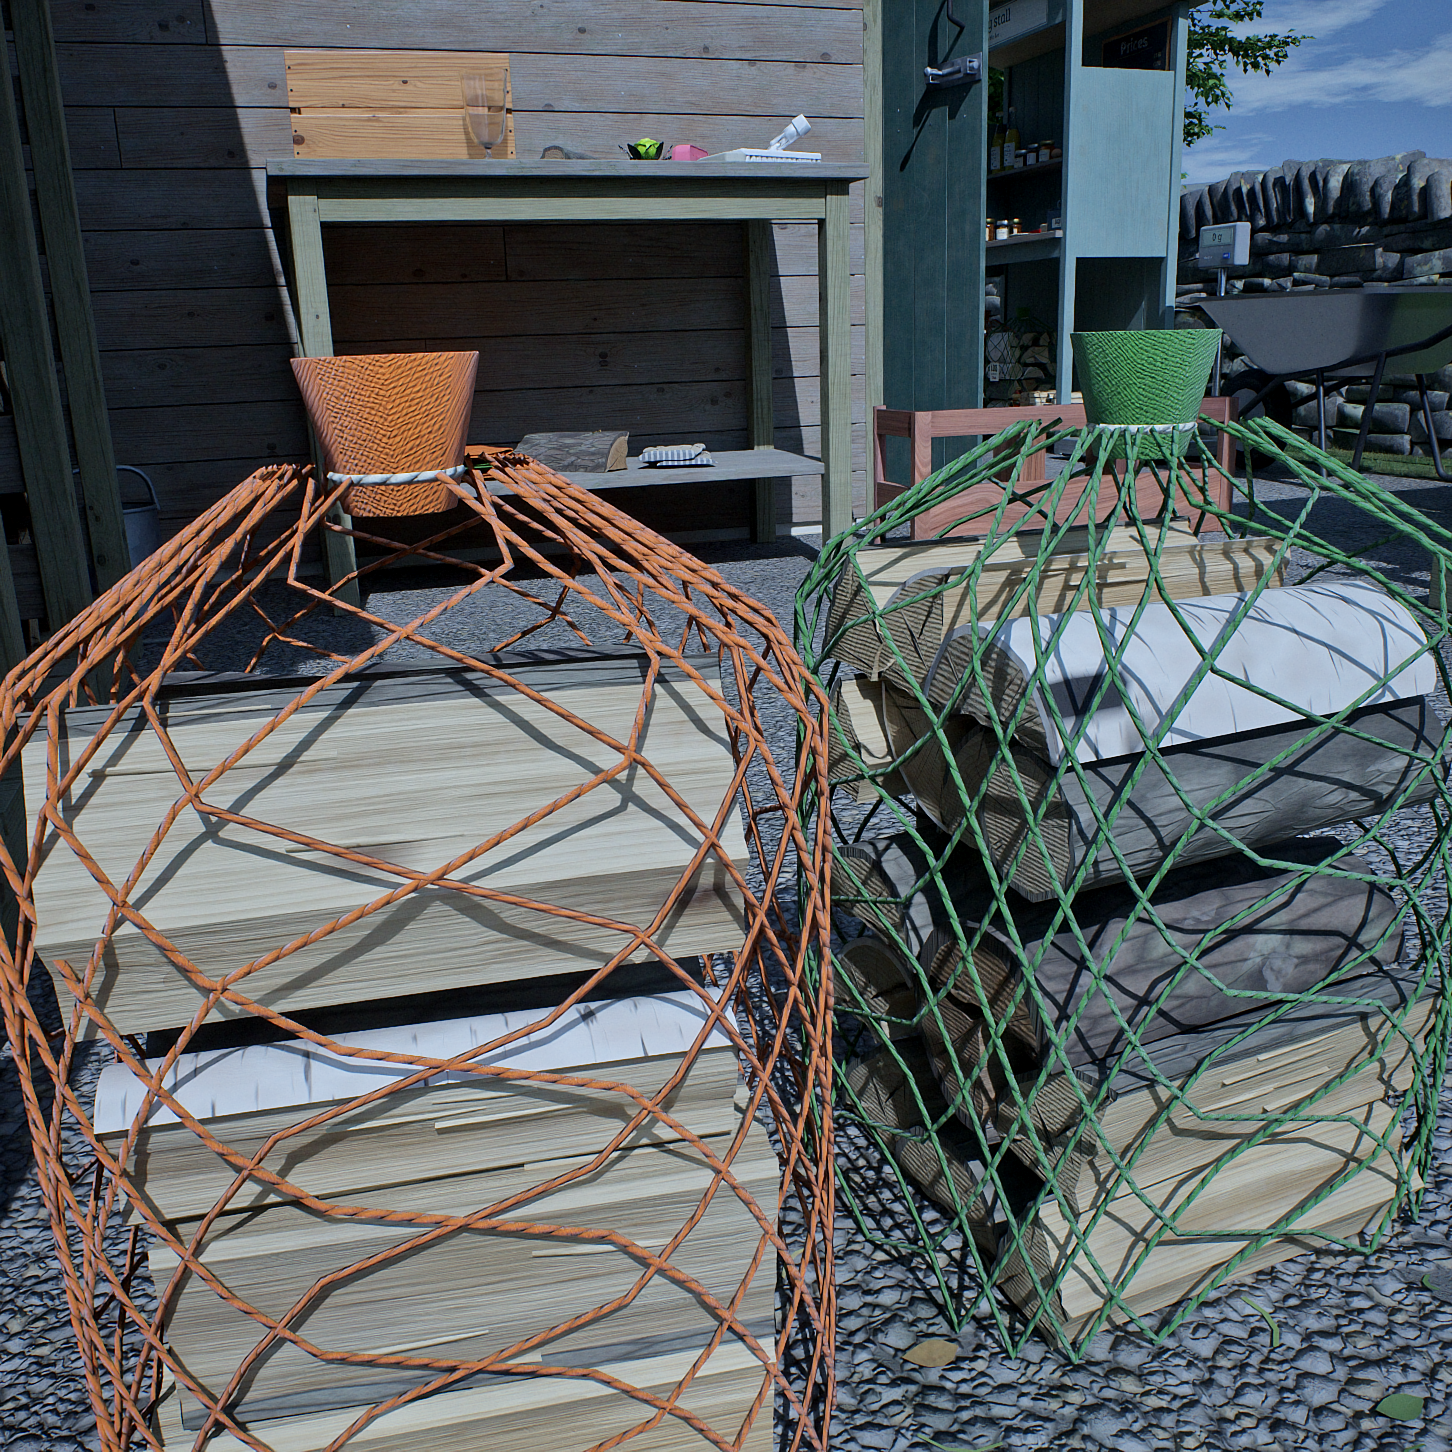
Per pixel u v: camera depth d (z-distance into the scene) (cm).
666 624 228.4
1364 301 361.7
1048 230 530.5
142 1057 63.2
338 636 227.9
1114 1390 59.4
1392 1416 56.8
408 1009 53.3
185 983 43.6
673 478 262.6
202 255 269.6
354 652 215.1
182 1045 42.4
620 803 45.9
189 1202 46.5
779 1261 68.8
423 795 44.3
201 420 277.5
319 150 234.7
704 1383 52.0
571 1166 49.9
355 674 55.1
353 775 43.8
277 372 279.9
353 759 43.9
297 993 44.9
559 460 273.1
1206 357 61.6
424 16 271.6
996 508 74.5
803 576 270.7
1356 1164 68.0
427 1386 47.8
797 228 308.7
